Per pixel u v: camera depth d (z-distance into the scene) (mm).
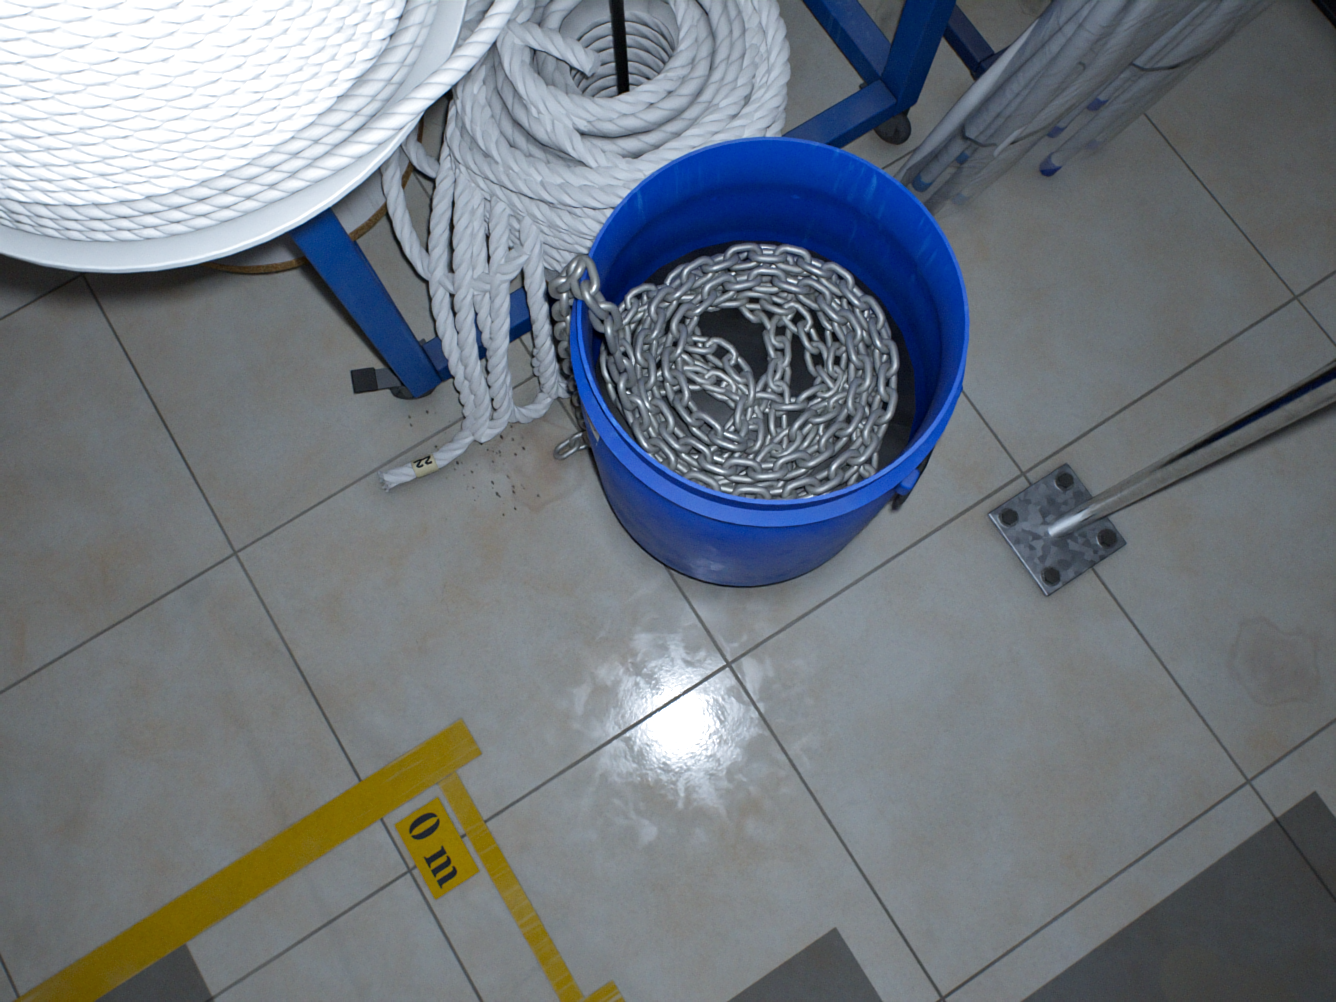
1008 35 1486
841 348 1035
